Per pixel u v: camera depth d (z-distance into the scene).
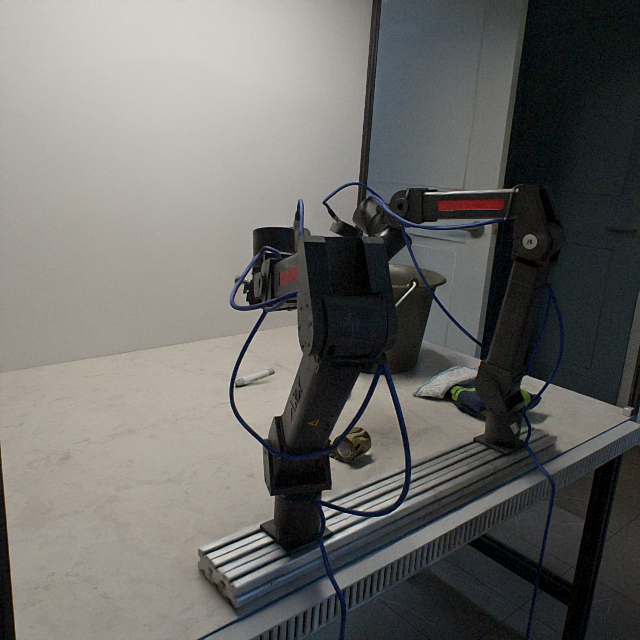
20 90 1.253
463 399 1.297
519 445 1.080
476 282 2.371
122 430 1.121
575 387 3.053
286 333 1.794
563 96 2.926
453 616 1.688
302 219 0.888
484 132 2.262
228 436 1.124
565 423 1.278
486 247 2.318
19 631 0.650
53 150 1.320
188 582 0.740
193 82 1.489
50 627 0.658
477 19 2.228
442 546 0.883
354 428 1.077
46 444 1.052
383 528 0.852
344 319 0.563
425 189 1.138
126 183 1.441
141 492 0.925
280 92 1.655
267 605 0.715
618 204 2.797
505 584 1.831
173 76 1.453
